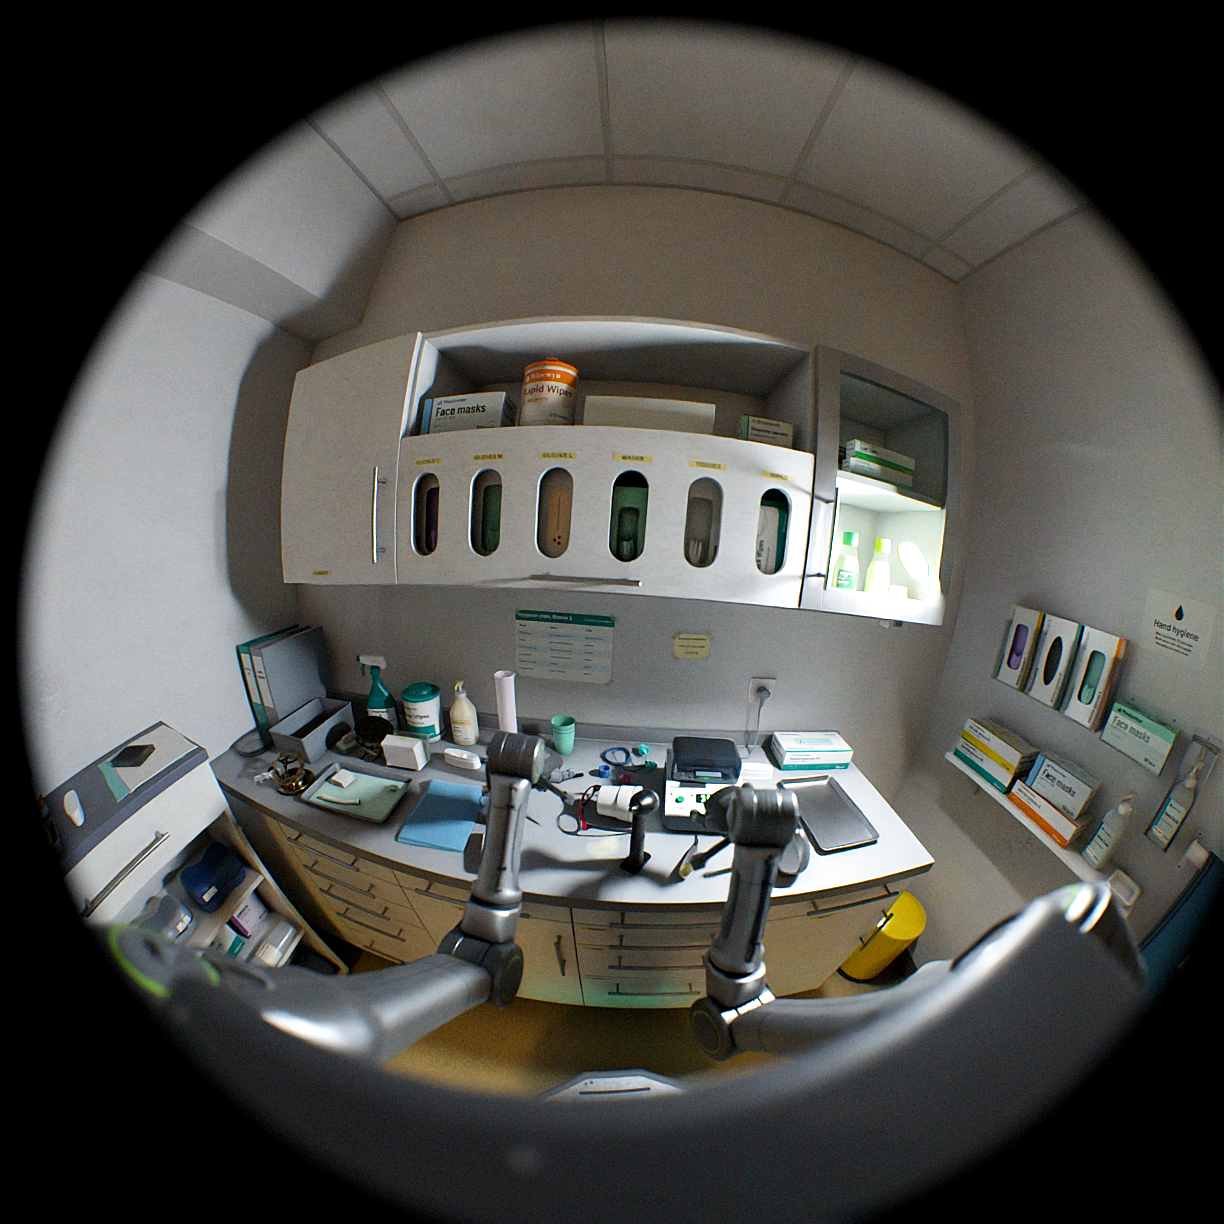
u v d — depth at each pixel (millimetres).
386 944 707
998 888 609
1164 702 232
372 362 494
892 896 585
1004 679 745
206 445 420
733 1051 245
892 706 1122
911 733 1163
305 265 335
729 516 626
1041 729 623
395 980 180
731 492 613
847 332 758
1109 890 59
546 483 640
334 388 500
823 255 662
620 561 648
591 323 530
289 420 505
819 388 549
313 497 572
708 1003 309
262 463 663
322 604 966
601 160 449
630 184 566
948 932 726
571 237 652
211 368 319
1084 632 469
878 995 181
